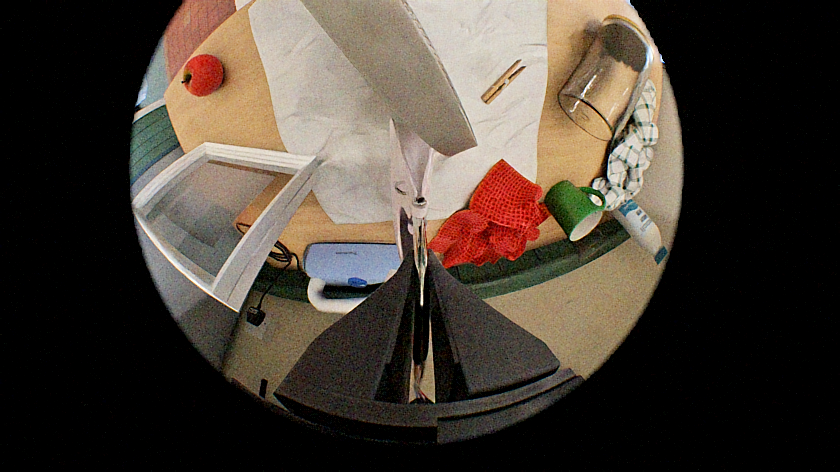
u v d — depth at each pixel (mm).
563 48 160
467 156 249
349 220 321
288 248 393
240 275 99
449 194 286
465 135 58
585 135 225
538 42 161
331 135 232
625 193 241
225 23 131
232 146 231
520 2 138
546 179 273
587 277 274
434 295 56
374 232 340
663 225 164
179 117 193
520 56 174
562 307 247
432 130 51
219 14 605
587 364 103
